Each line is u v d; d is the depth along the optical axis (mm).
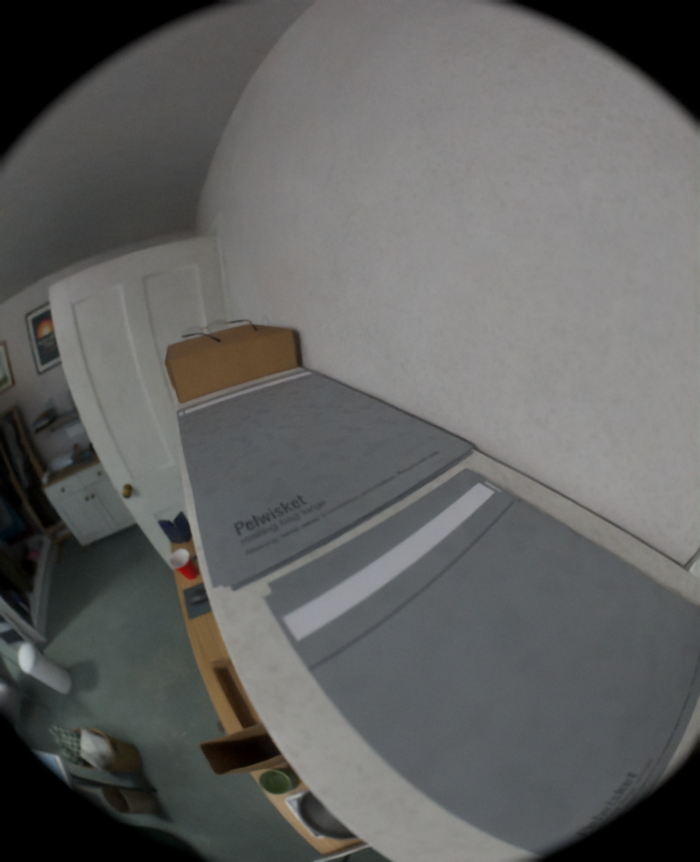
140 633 1168
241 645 113
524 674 86
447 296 238
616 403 146
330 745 70
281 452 265
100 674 774
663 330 99
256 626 124
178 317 946
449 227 201
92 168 336
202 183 966
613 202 86
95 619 1126
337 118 215
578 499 192
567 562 136
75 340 671
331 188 294
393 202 233
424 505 196
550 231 136
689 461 102
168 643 1167
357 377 416
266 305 645
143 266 749
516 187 136
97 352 766
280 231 454
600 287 127
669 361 102
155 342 919
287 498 208
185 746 600
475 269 202
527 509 181
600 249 114
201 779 437
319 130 250
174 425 1099
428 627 118
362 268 316
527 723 63
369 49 103
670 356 101
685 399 98
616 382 142
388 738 70
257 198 491
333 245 343
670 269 77
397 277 278
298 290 476
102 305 708
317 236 365
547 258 149
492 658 97
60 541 1627
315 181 312
